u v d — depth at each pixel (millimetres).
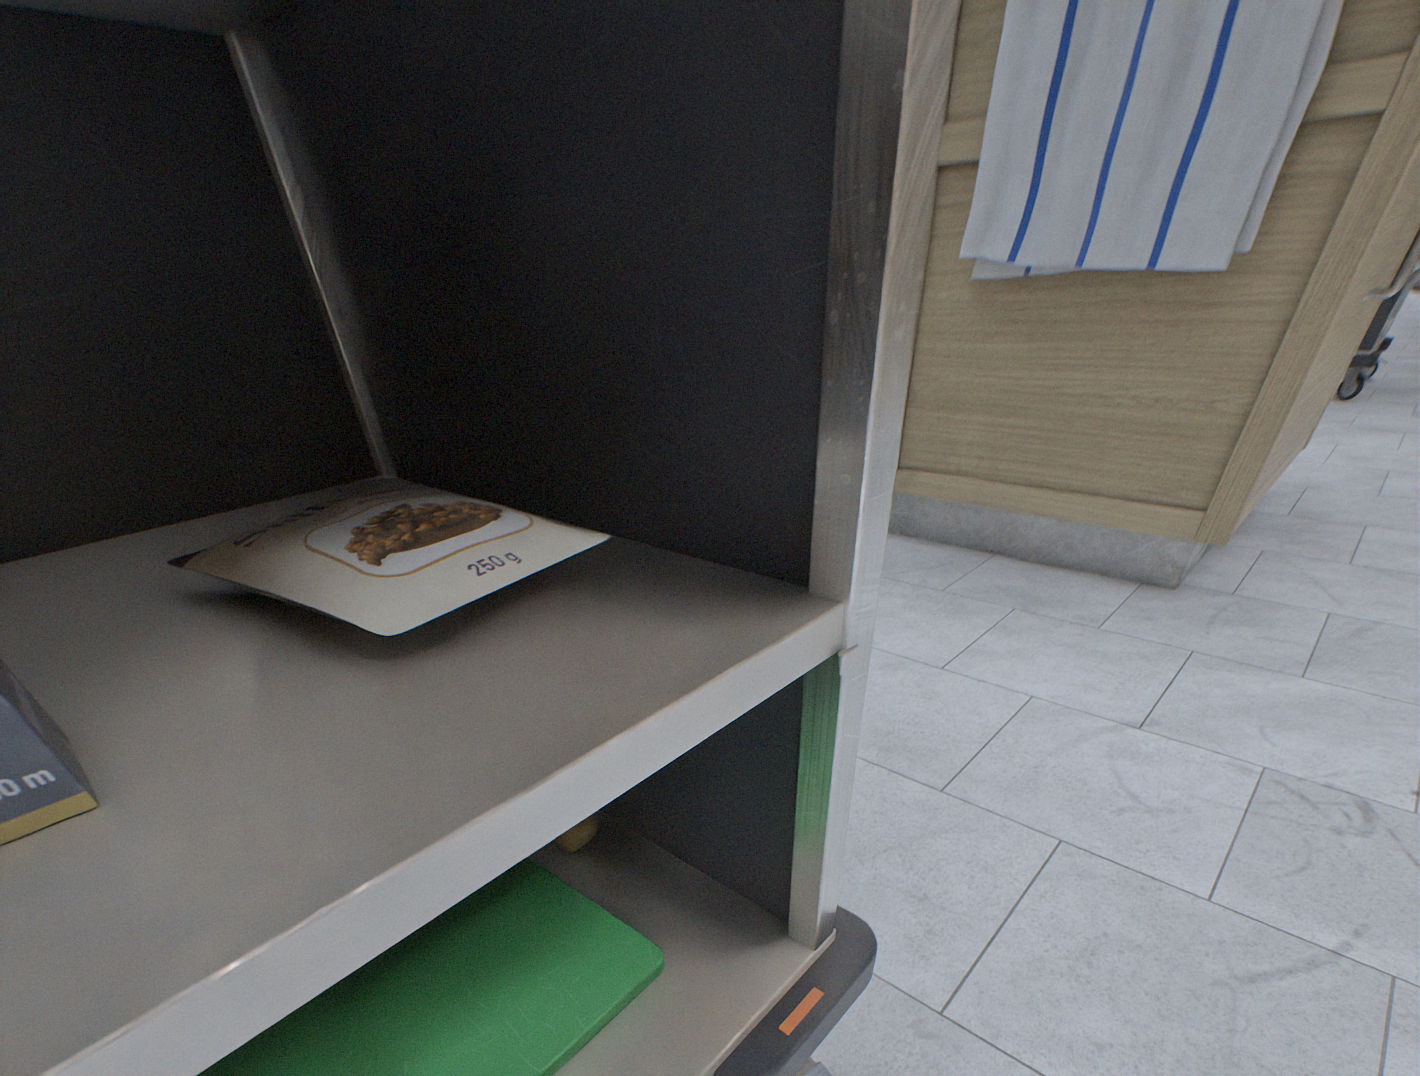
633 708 214
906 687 998
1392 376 2848
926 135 186
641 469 318
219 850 168
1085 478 1200
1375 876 671
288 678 240
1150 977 591
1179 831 734
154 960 142
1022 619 1161
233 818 178
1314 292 901
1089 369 1114
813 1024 404
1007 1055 540
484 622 271
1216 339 996
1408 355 3277
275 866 163
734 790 408
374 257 364
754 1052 390
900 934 639
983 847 727
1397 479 1705
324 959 156
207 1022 141
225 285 375
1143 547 1227
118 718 222
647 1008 405
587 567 315
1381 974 584
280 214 379
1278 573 1271
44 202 316
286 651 257
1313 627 1094
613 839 524
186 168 345
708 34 204
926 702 962
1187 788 790
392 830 172
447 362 370
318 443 440
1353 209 844
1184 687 966
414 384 402
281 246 385
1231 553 1360
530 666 239
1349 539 1393
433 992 404
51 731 190
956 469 1337
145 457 380
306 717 218
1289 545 1381
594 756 197
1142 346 1055
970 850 724
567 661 241
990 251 1074
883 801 794
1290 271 914
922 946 627
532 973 412
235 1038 148
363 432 457
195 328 373
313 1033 385
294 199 374
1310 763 817
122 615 292
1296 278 914
